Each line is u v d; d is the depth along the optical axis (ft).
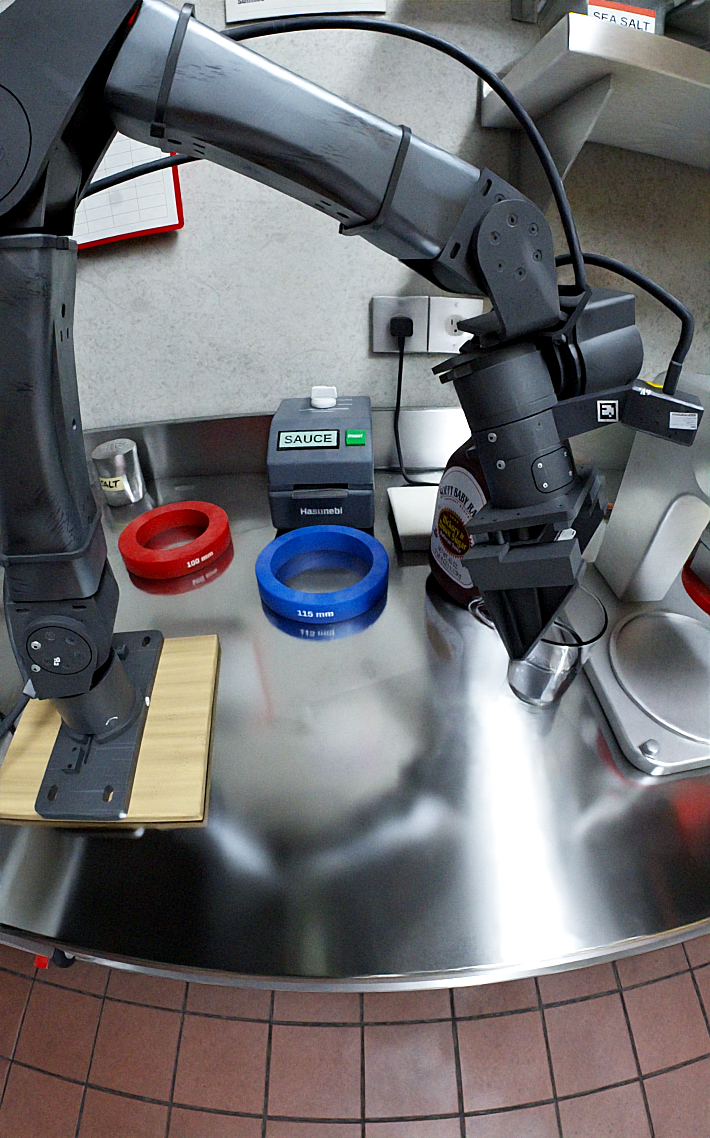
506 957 0.688
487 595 0.932
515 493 0.895
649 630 1.296
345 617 1.488
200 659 1.323
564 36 0.734
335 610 1.458
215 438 2.351
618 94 0.941
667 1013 2.077
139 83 0.393
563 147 1.185
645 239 1.705
